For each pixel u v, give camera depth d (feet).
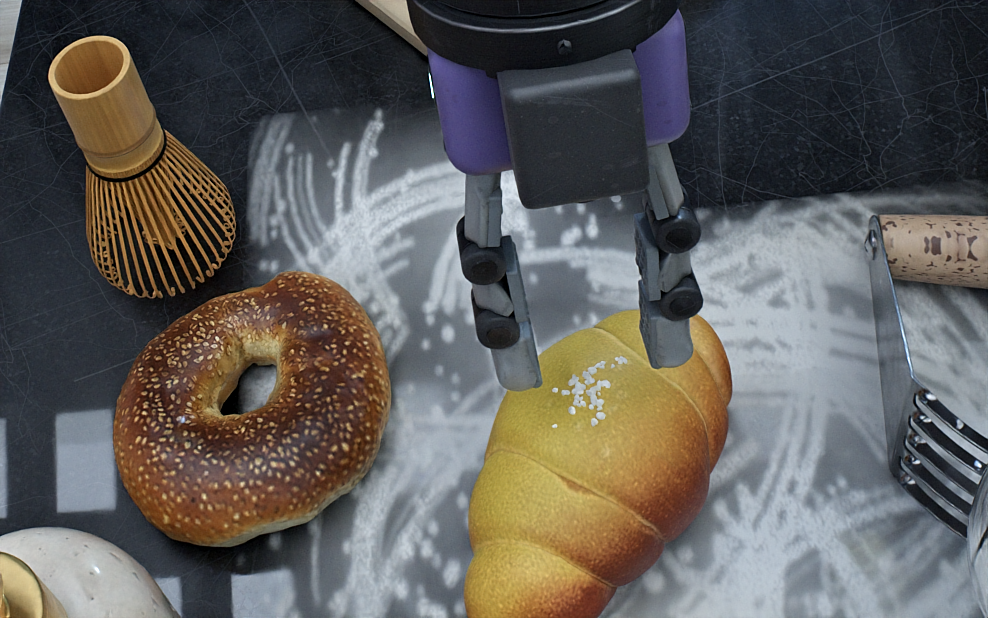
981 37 1.790
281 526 1.452
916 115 1.723
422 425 1.545
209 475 1.439
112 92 1.490
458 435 1.530
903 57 1.788
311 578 1.447
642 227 1.249
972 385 1.470
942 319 1.527
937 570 1.349
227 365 1.570
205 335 1.576
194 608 1.445
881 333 1.484
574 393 1.366
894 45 1.804
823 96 1.767
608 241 1.671
